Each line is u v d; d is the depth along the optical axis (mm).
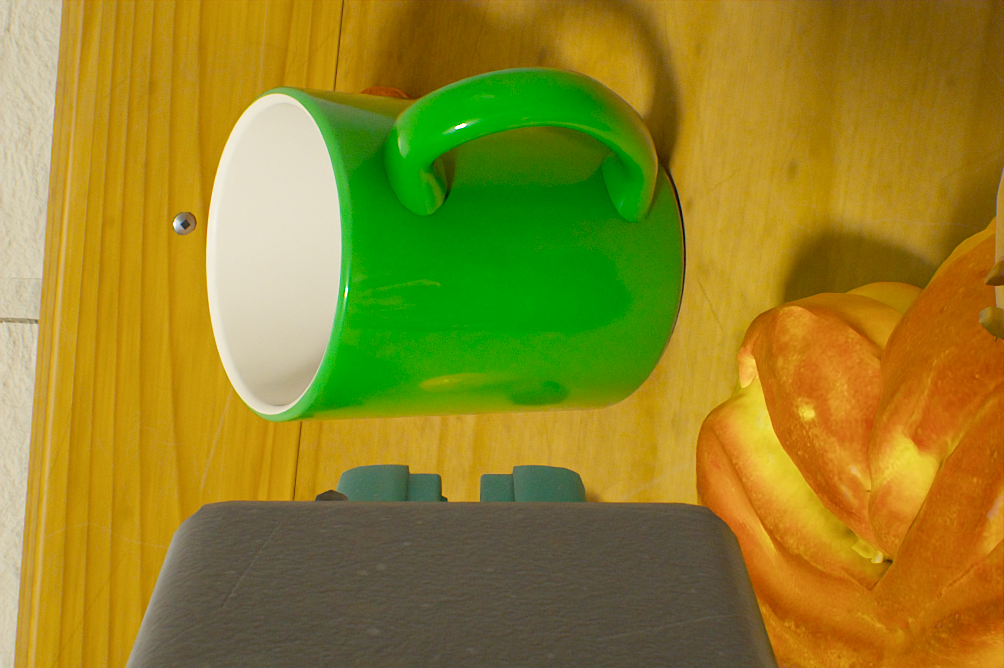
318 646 91
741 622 94
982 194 387
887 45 411
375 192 424
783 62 440
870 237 415
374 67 614
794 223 437
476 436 558
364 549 101
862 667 350
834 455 354
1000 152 383
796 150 436
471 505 107
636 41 490
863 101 417
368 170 425
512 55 542
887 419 336
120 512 630
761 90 447
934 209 399
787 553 370
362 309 422
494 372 452
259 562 99
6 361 621
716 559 101
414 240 427
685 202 472
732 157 456
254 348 480
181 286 624
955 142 393
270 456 654
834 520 367
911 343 334
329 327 494
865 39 417
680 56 474
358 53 623
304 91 441
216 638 91
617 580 98
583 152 463
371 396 441
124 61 597
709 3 464
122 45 596
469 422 562
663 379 480
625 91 494
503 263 439
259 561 99
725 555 101
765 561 386
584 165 460
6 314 622
